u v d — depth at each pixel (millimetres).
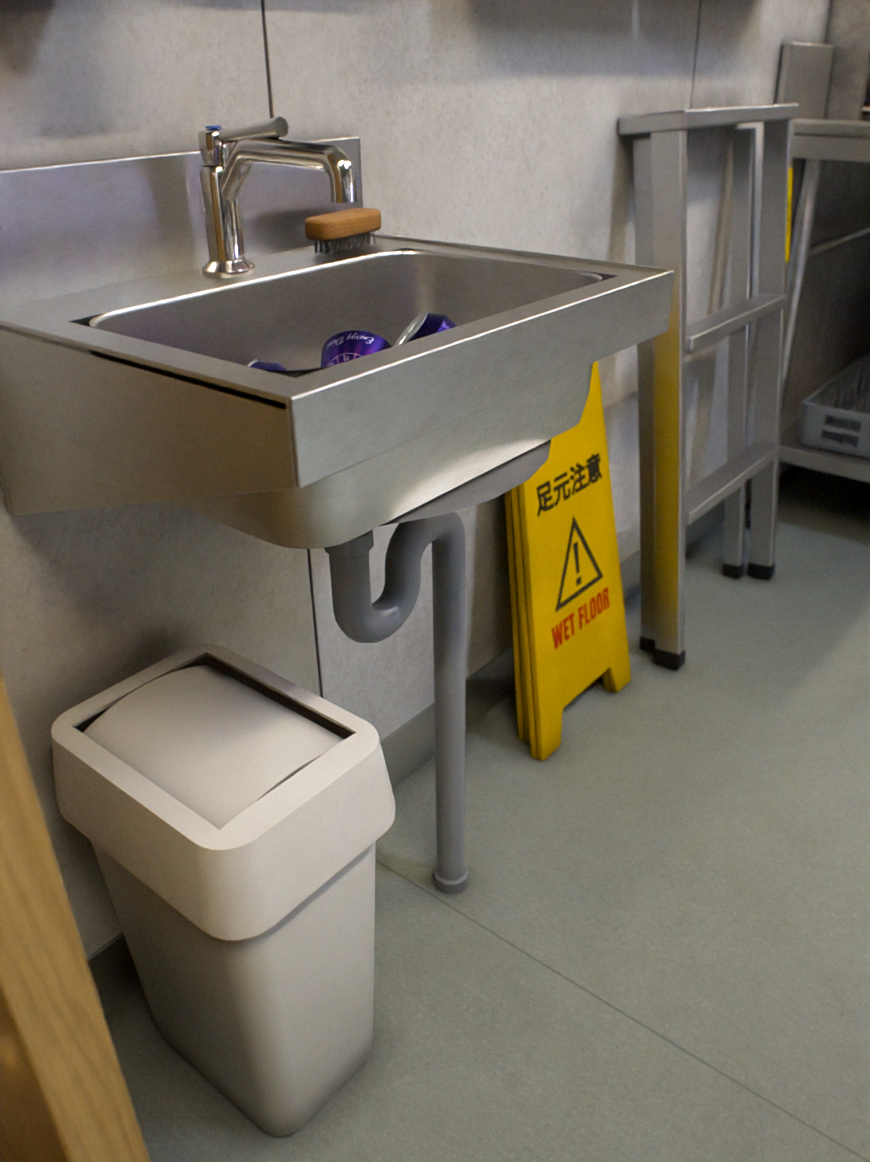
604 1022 1056
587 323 714
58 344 632
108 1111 427
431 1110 967
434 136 1062
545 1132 944
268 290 813
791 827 1325
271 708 872
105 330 697
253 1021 830
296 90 894
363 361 572
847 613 1840
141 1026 1056
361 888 877
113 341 625
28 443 718
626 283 770
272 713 862
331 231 884
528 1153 926
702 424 1935
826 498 2328
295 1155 926
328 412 523
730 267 1813
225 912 728
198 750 806
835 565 2017
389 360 573
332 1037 933
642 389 1524
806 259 1875
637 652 1728
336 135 950
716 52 1517
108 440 637
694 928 1171
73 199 743
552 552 1383
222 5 804
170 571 953
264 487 544
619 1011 1069
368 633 909
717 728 1527
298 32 875
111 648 923
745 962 1124
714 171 1638
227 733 823
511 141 1173
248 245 892
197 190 830
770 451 1793
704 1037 1036
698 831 1322
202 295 762
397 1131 947
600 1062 1012
